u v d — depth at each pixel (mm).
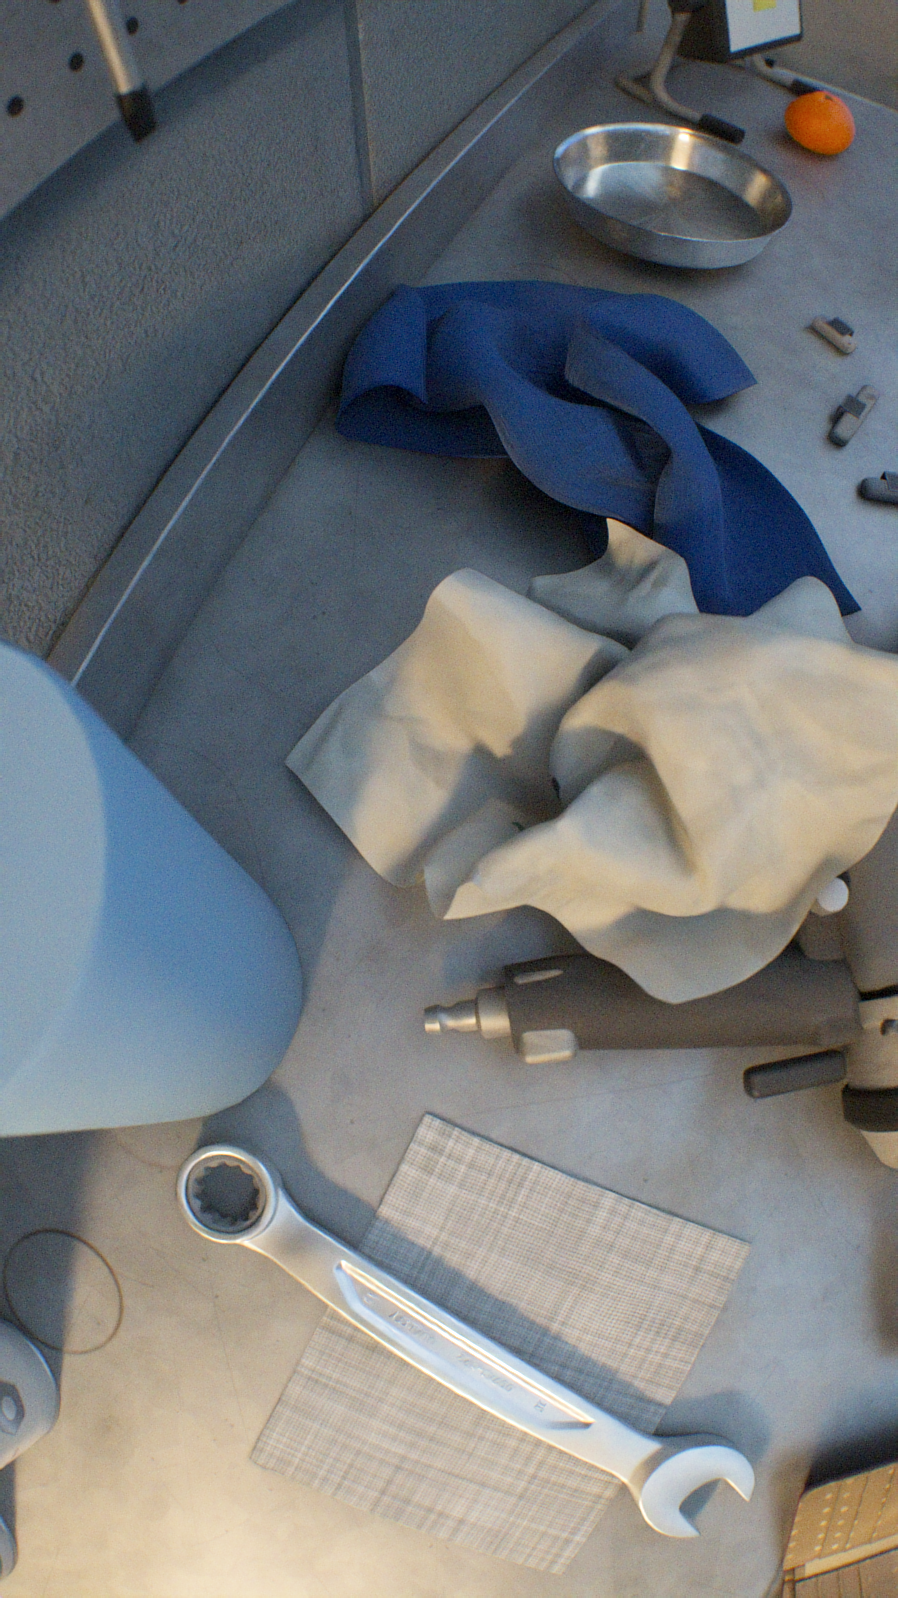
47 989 139
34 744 152
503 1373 277
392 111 354
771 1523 258
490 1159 311
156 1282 296
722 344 401
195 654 375
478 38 385
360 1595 251
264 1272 299
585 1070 322
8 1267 295
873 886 276
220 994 217
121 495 319
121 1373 283
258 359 354
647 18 610
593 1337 289
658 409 345
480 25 377
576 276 450
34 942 141
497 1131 315
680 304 401
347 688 369
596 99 528
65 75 155
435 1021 309
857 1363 280
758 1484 265
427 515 395
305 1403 280
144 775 185
